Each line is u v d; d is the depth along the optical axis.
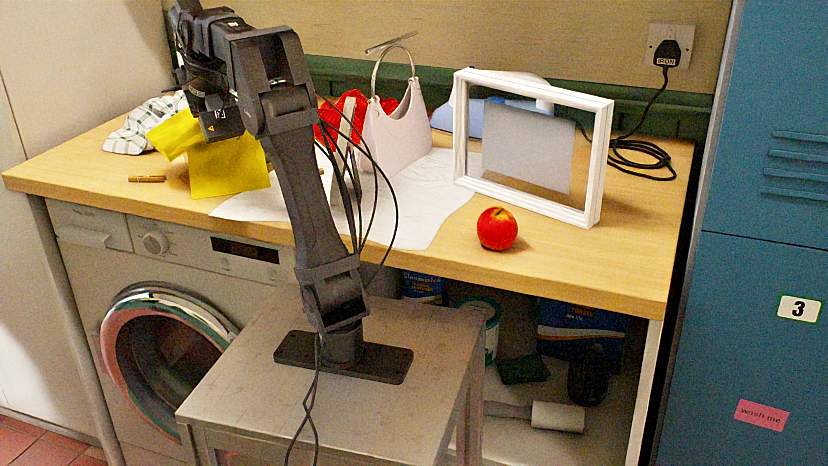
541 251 1.152
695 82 1.482
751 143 1.007
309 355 1.067
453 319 1.152
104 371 1.700
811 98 0.952
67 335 1.689
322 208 0.998
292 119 0.969
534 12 1.539
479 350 1.154
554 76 1.587
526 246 1.166
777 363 1.148
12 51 1.481
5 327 1.872
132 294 1.522
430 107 1.737
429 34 1.651
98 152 1.538
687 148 1.492
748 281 1.103
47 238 1.574
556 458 1.380
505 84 1.205
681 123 1.531
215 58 1.105
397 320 1.153
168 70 1.919
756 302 1.114
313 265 0.991
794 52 0.935
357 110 1.591
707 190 1.076
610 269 1.102
